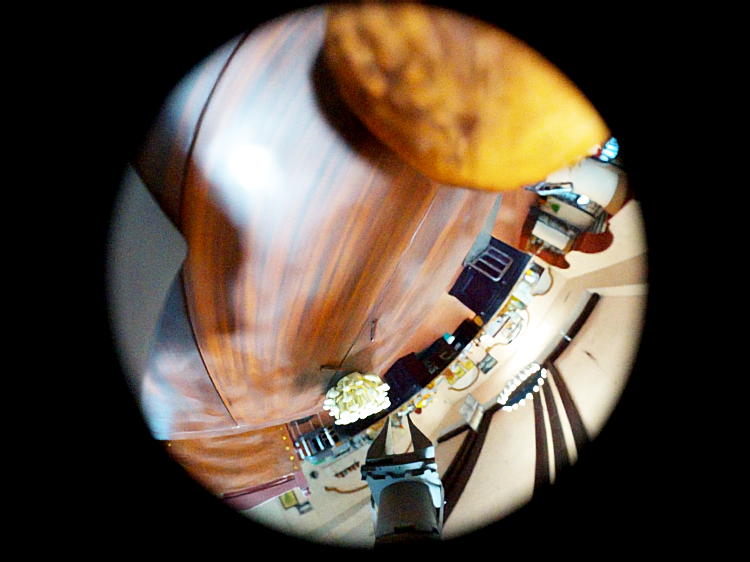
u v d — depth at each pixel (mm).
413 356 3637
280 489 206
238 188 60
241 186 60
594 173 1104
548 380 2868
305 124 60
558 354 3190
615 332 1217
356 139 79
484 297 2248
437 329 3934
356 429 4007
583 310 2859
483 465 2096
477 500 1114
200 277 66
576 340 2689
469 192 174
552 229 4026
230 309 88
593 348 1750
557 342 3628
